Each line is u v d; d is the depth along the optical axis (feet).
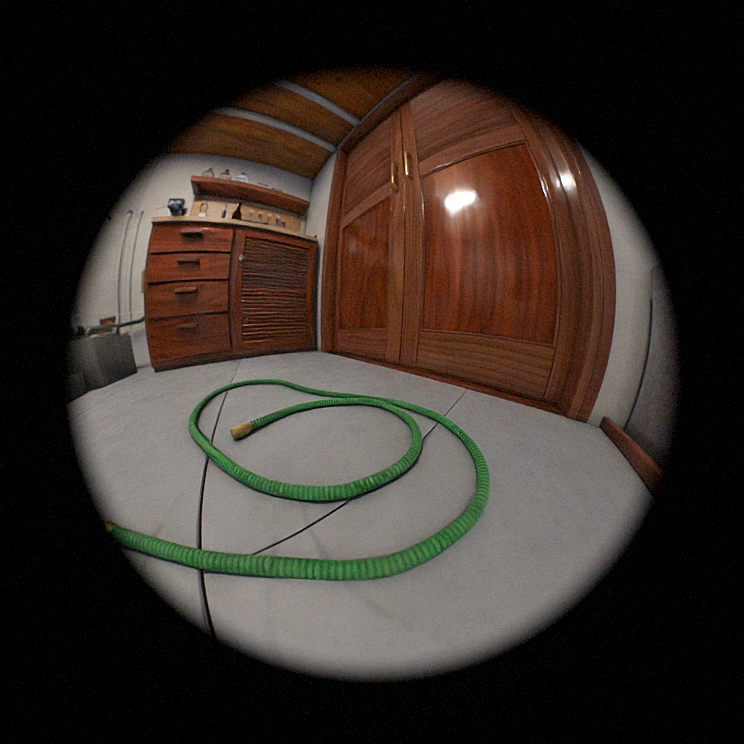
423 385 1.395
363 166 1.794
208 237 1.303
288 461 0.475
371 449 0.586
